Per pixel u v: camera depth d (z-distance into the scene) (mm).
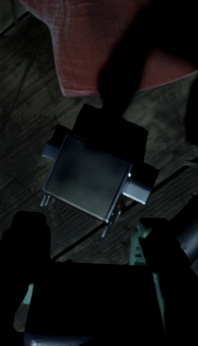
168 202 341
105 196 323
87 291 120
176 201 339
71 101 364
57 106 367
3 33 386
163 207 341
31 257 207
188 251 311
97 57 343
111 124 354
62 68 348
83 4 328
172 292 190
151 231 227
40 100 371
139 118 349
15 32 379
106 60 345
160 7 300
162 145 343
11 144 376
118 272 131
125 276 129
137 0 346
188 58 335
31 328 105
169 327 180
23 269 204
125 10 347
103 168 324
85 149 328
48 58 370
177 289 192
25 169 372
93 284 124
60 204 363
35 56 373
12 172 375
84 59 342
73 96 361
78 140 329
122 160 321
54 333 104
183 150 339
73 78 351
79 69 346
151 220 233
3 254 212
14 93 377
